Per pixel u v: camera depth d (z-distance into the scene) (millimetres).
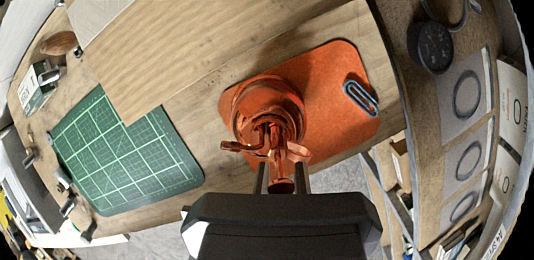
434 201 485
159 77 166
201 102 340
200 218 126
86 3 143
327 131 348
